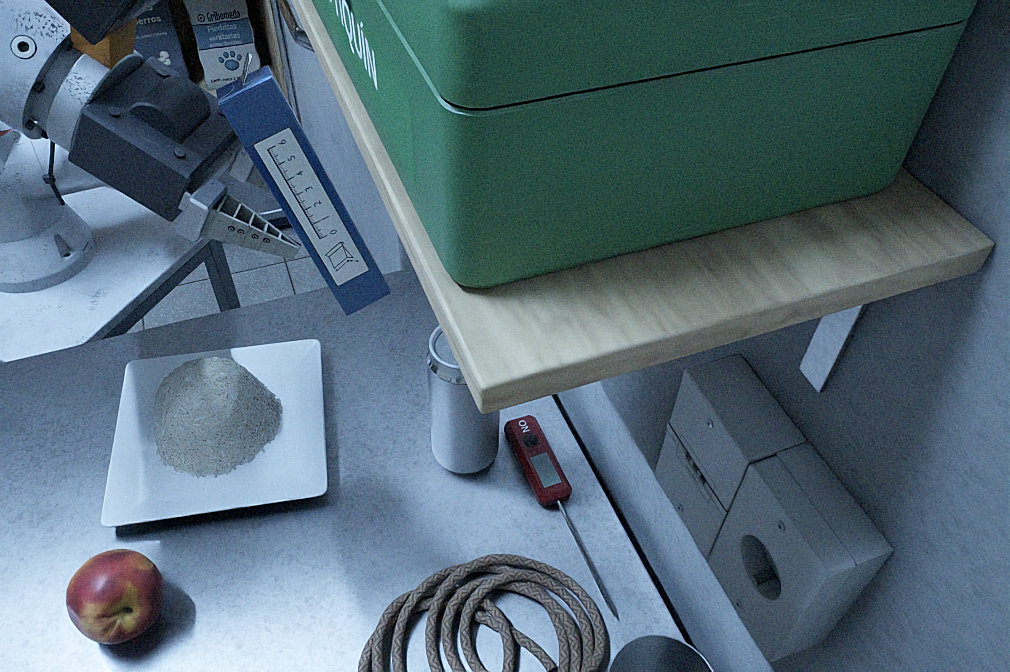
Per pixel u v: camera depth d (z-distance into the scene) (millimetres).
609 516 753
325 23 410
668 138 269
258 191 2398
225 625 672
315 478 754
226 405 751
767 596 485
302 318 918
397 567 712
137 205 1179
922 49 284
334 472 778
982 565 370
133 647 657
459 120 238
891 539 426
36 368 857
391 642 666
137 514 723
